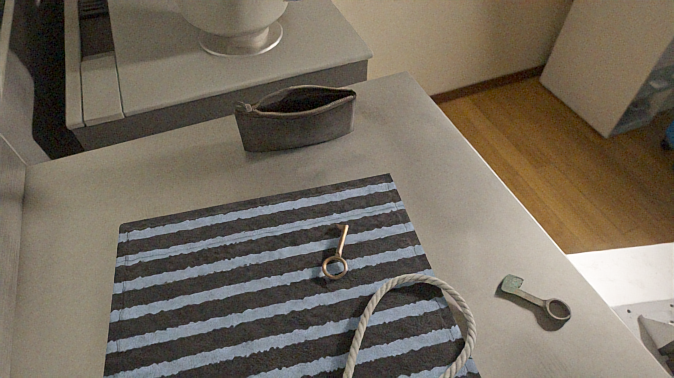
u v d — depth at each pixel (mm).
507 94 1896
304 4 784
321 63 667
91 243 463
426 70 1684
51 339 397
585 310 416
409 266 441
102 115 587
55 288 429
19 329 403
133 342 391
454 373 368
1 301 397
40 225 478
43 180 520
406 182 519
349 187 508
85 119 582
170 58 673
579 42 1674
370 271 437
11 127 528
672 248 842
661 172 1602
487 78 1862
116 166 535
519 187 1554
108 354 384
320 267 440
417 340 392
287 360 381
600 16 1561
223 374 374
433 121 590
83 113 590
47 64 739
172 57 675
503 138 1717
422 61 1641
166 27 732
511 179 1579
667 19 1355
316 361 381
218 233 467
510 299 423
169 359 382
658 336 703
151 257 448
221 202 499
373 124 586
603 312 415
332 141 564
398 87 638
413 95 626
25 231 473
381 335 395
